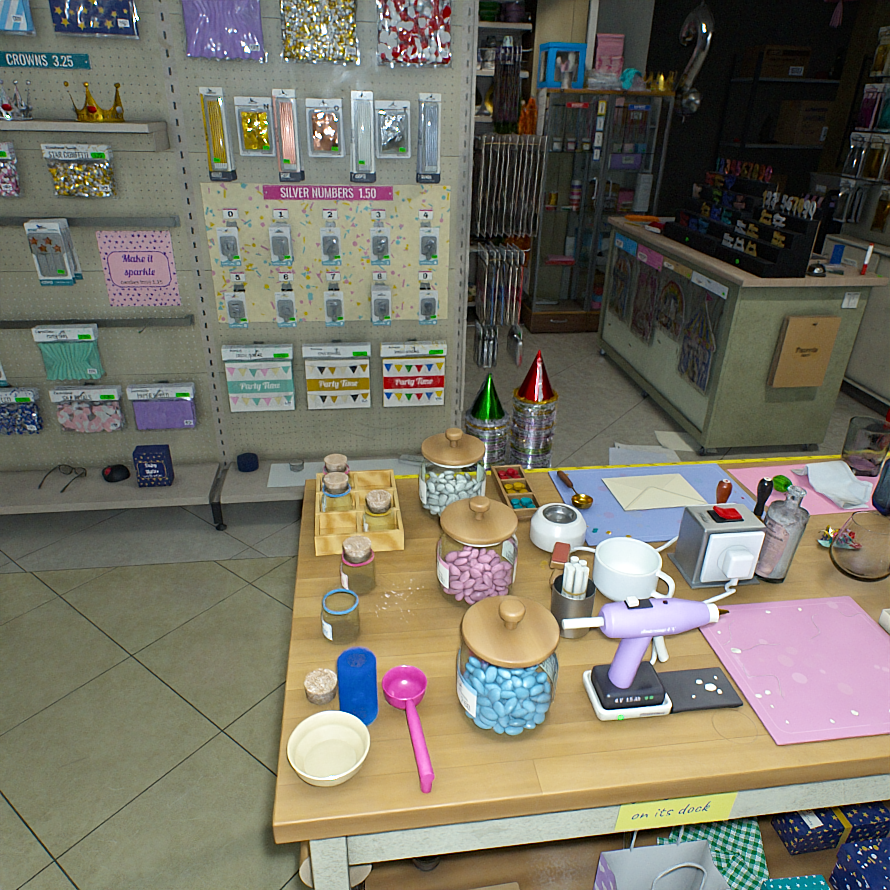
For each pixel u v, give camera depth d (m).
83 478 2.705
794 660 0.898
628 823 0.830
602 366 4.493
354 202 2.459
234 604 2.315
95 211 2.357
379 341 2.710
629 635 0.762
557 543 1.011
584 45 4.374
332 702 0.821
